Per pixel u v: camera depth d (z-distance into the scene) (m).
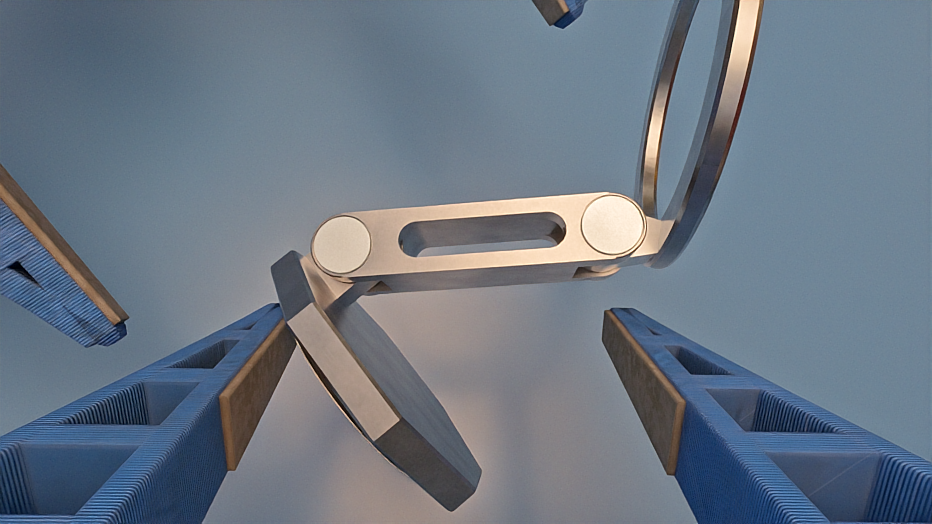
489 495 0.140
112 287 0.149
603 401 0.150
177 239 0.155
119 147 0.163
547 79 0.185
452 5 0.192
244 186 0.163
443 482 0.076
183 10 0.182
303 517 0.135
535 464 0.143
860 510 0.058
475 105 0.179
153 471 0.052
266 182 0.164
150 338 0.146
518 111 0.180
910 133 0.191
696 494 0.064
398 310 0.154
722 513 0.058
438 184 0.168
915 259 0.174
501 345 0.153
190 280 0.152
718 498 0.059
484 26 0.190
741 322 0.162
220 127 0.168
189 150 0.165
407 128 0.174
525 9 0.195
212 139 0.167
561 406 0.149
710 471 0.060
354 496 0.137
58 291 0.074
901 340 0.164
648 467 0.146
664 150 0.180
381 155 0.170
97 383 0.141
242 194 0.162
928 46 0.205
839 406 0.156
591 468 0.144
